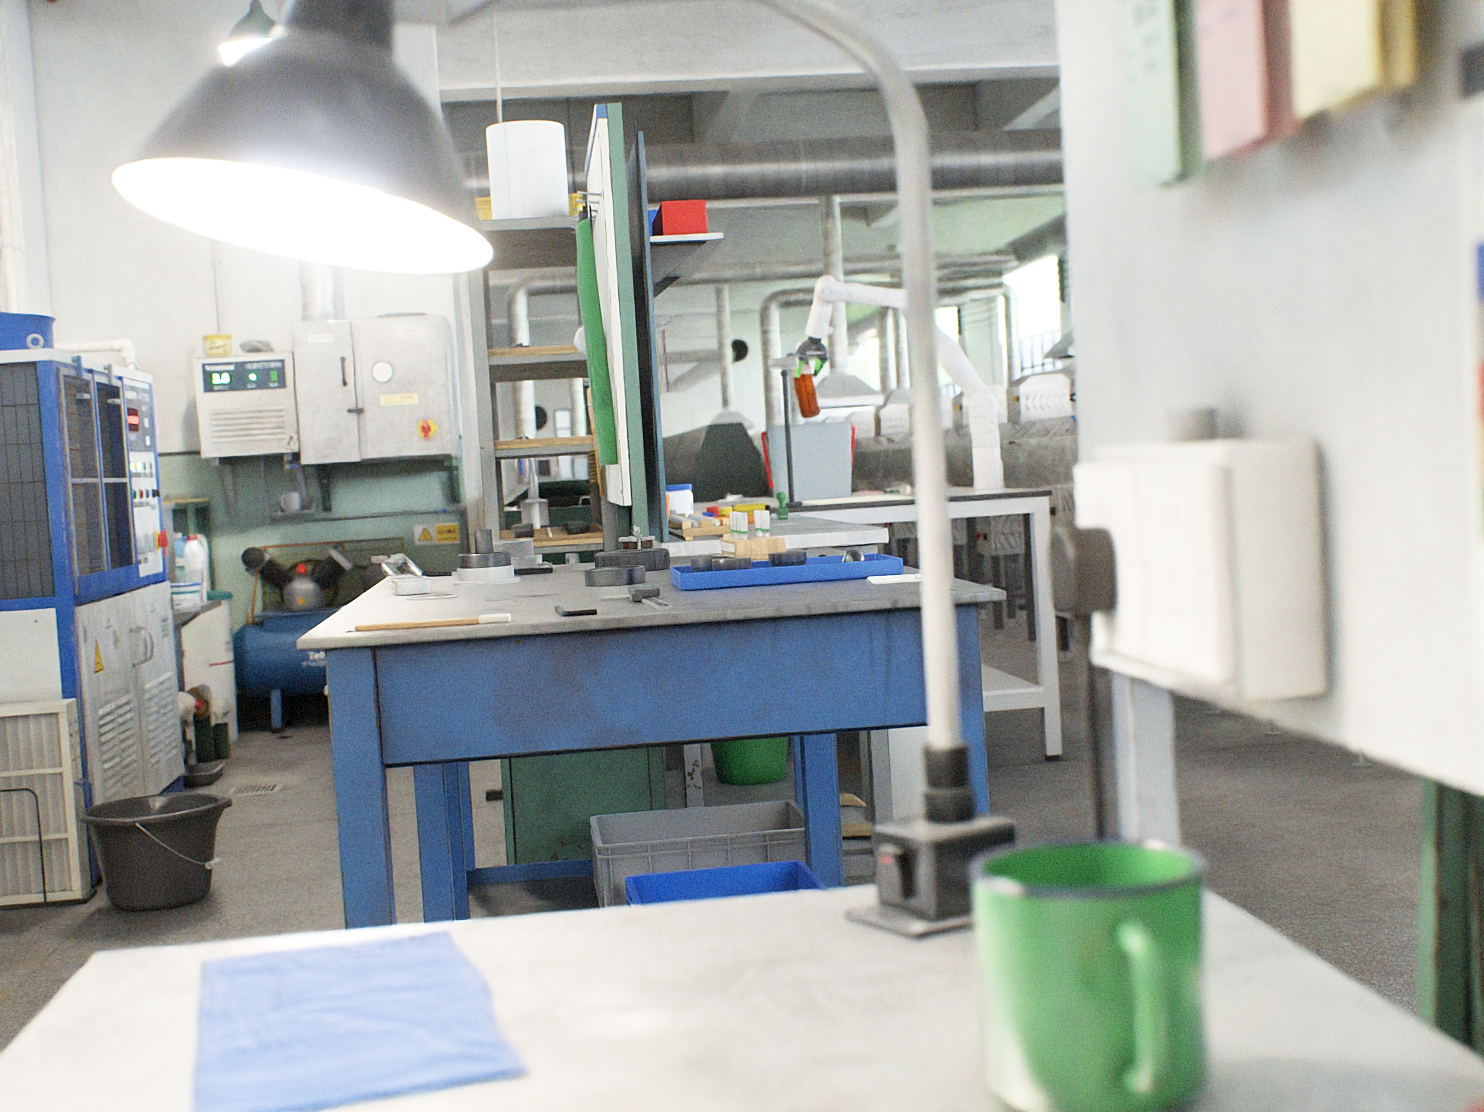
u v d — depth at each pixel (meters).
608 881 3.300
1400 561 0.656
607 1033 0.804
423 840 3.047
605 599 2.192
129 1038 0.841
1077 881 0.731
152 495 5.820
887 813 3.840
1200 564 0.727
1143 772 1.014
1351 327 0.683
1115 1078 0.653
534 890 3.550
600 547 4.466
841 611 1.967
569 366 4.673
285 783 6.343
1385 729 0.677
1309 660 0.719
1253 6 0.679
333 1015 0.851
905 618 2.009
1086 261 0.996
